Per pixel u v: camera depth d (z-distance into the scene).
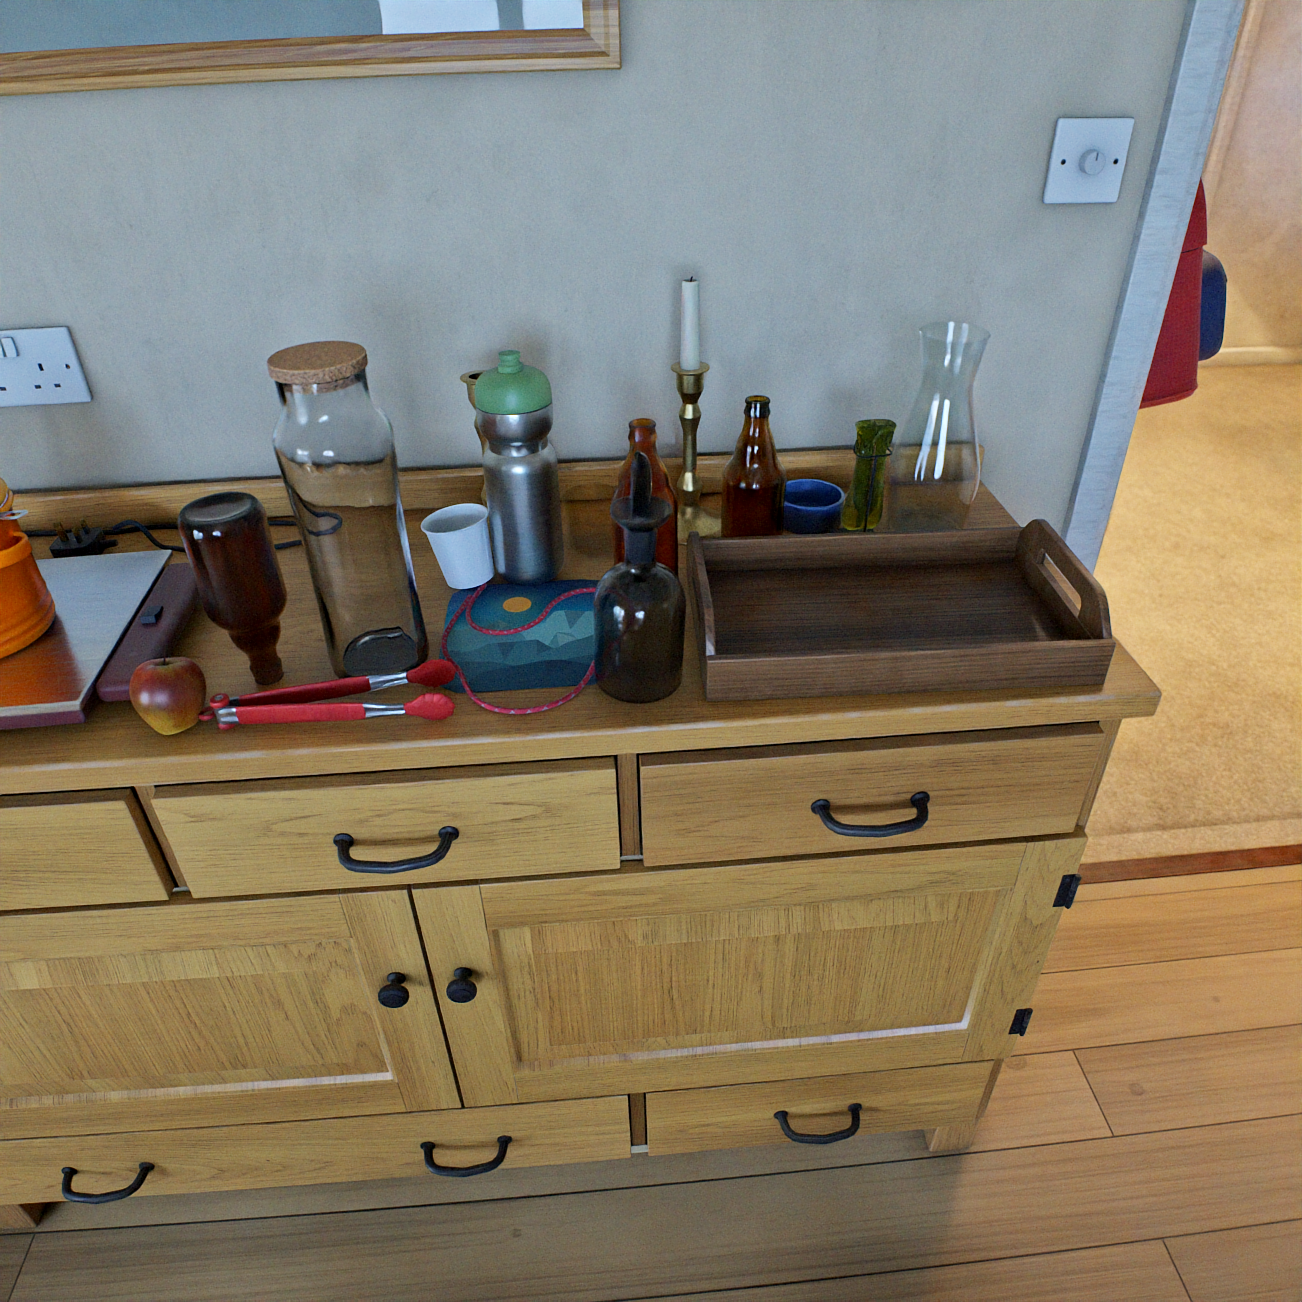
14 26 0.864
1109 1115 1.370
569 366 1.108
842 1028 1.112
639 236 1.033
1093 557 1.307
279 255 1.012
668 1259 1.224
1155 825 1.845
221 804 0.831
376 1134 1.153
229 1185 1.196
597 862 0.912
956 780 0.890
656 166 0.994
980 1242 1.232
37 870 0.858
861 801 0.895
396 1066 1.071
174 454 1.126
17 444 1.102
